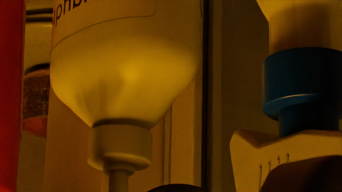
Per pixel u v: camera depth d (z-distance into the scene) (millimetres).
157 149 735
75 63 482
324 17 368
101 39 471
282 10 372
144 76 468
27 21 1808
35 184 2280
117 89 472
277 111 369
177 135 725
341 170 100
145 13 467
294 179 106
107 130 476
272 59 366
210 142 718
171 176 721
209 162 713
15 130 649
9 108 648
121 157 473
